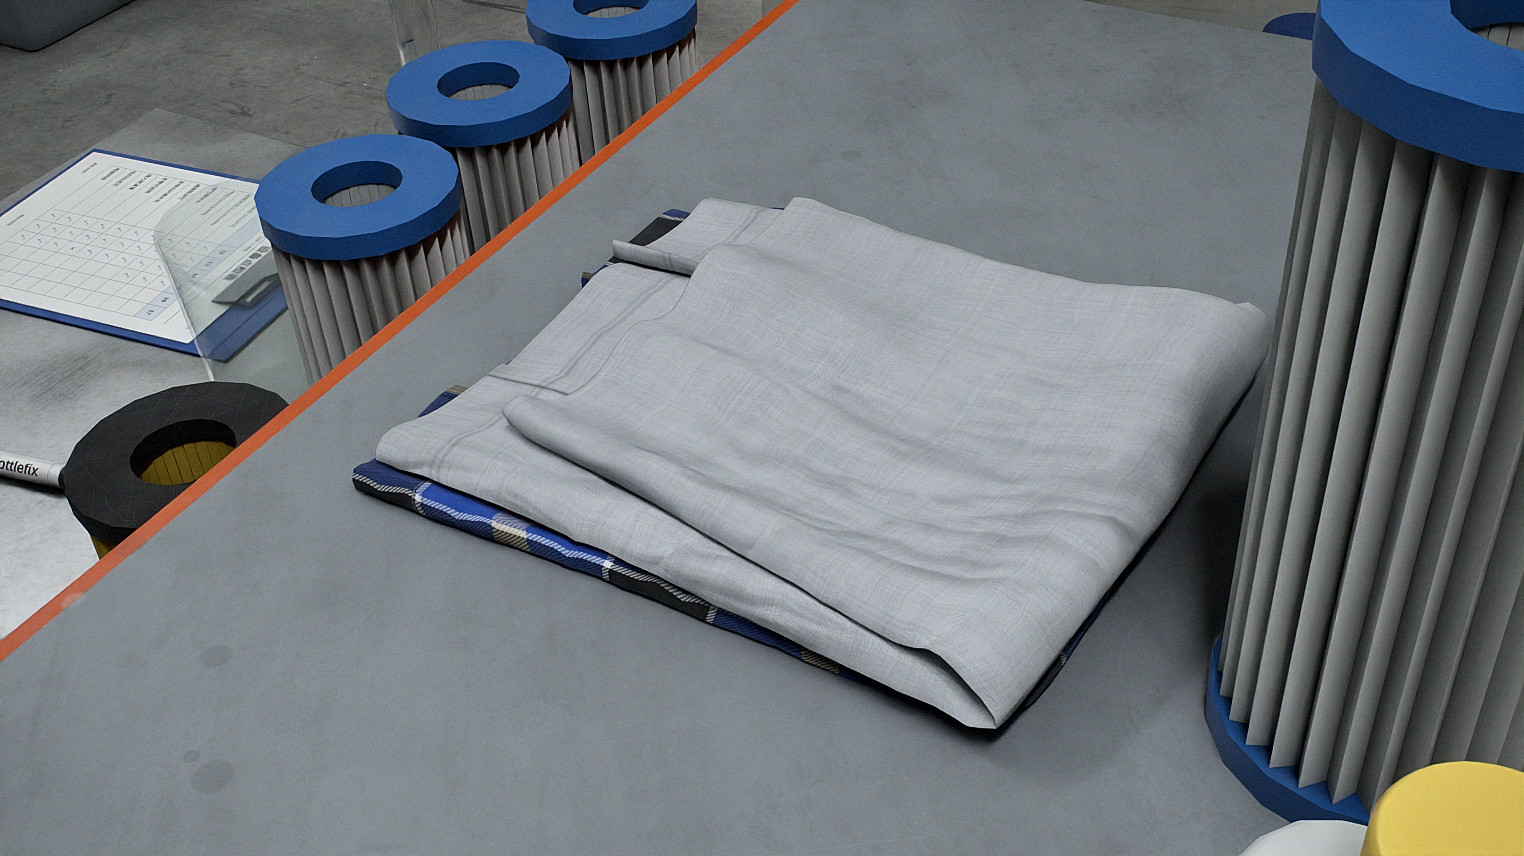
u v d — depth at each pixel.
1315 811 0.515
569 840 0.535
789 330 0.709
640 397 0.685
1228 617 0.542
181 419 0.887
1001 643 0.545
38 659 0.611
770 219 0.794
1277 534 0.489
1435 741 0.492
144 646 0.614
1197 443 0.627
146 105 3.432
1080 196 0.823
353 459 0.692
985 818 0.533
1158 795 0.536
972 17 0.986
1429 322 0.413
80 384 1.210
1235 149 0.850
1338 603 0.472
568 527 0.625
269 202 0.901
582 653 0.599
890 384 0.689
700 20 3.606
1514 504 0.435
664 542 0.609
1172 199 0.816
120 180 1.435
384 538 0.653
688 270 0.746
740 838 0.532
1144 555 0.623
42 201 1.414
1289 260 0.457
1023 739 0.557
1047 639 0.551
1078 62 0.934
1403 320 0.409
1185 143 0.858
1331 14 0.405
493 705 0.582
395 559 0.643
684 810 0.542
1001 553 0.578
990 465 0.641
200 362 1.224
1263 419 0.491
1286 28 2.378
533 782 0.554
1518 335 0.405
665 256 0.751
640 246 0.758
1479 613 0.460
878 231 0.766
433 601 0.624
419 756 0.566
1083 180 0.835
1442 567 0.448
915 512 0.619
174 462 0.899
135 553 0.654
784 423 0.664
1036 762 0.549
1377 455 0.436
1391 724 0.484
